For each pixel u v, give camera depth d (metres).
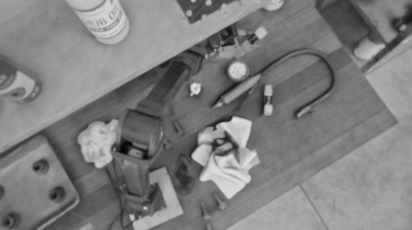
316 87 1.090
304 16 1.146
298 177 1.030
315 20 1.142
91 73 0.721
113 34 0.695
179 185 1.036
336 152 1.043
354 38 1.953
